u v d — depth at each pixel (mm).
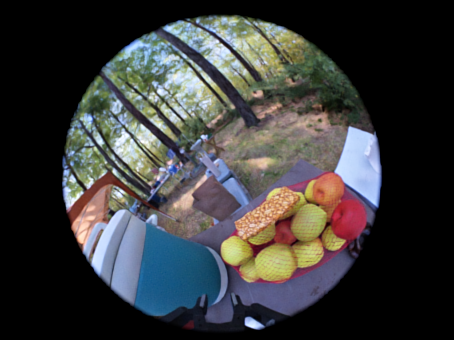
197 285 107
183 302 60
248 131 3128
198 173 3258
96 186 693
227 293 136
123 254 58
